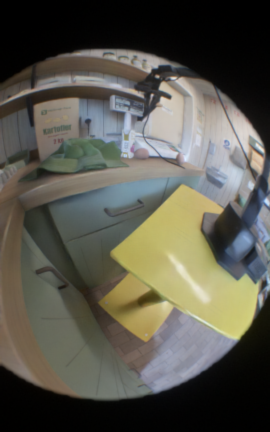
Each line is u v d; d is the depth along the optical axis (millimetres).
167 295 106
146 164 277
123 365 221
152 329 534
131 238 175
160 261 143
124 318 632
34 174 227
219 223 157
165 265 138
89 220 306
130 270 139
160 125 859
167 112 727
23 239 170
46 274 215
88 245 377
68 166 218
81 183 210
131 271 138
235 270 92
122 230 416
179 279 119
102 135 651
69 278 525
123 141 292
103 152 280
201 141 1084
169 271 130
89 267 491
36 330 68
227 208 135
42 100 252
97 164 200
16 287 73
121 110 419
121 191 292
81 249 372
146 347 422
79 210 268
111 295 778
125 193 303
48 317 115
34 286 134
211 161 1149
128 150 307
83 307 438
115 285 853
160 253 153
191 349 253
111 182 241
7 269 71
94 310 693
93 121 546
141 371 221
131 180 263
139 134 375
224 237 135
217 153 942
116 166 228
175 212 226
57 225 263
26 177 216
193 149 1145
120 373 111
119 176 240
